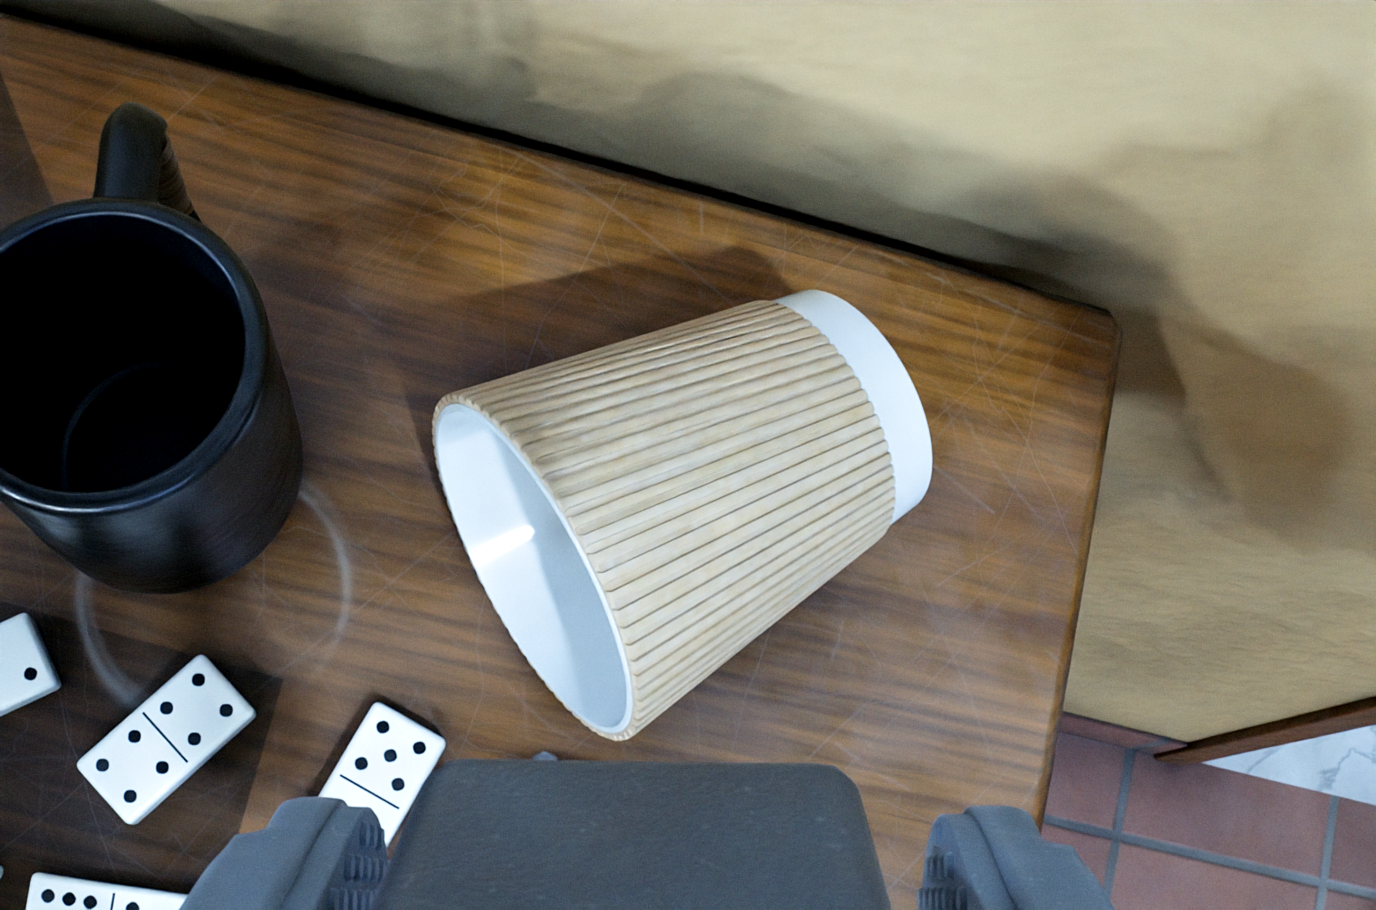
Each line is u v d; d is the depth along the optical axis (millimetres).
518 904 90
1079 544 499
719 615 397
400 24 497
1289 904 1318
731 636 408
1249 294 535
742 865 96
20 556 452
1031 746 479
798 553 410
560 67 501
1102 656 1065
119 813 429
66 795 436
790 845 99
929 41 441
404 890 92
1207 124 445
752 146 522
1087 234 524
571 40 484
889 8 430
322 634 458
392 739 444
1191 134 452
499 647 465
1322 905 1322
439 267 494
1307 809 1343
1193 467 700
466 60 510
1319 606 849
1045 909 150
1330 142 438
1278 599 854
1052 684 485
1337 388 588
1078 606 499
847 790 109
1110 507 776
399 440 477
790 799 106
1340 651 922
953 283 517
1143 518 780
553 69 504
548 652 458
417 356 485
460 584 468
